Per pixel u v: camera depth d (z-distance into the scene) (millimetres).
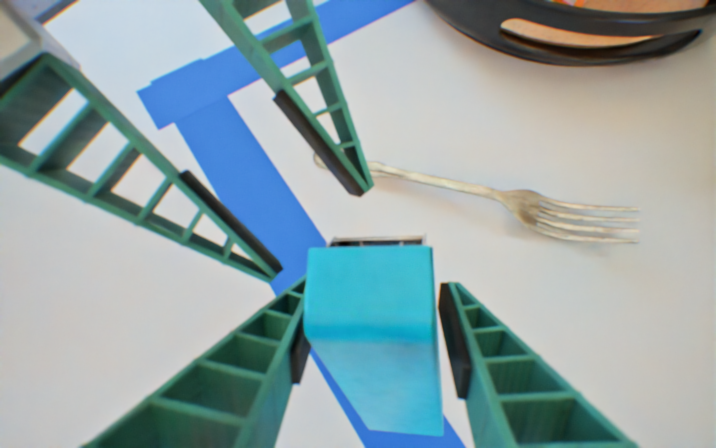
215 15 81
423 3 273
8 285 193
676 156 221
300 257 198
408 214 207
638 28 198
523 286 191
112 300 190
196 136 228
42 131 230
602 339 181
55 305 189
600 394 171
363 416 115
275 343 70
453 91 241
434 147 224
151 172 219
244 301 189
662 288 190
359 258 74
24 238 203
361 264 74
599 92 240
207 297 190
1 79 61
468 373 69
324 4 272
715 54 252
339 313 71
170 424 56
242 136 228
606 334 182
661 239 201
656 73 246
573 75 245
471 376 69
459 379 70
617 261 196
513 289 191
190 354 179
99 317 186
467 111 234
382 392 94
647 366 176
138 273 195
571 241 200
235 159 221
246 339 72
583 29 202
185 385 62
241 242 83
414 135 228
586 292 190
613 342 180
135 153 77
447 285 96
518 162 220
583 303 188
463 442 164
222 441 55
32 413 170
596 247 199
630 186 213
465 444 164
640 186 213
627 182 214
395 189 213
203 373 65
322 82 90
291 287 92
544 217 206
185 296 190
